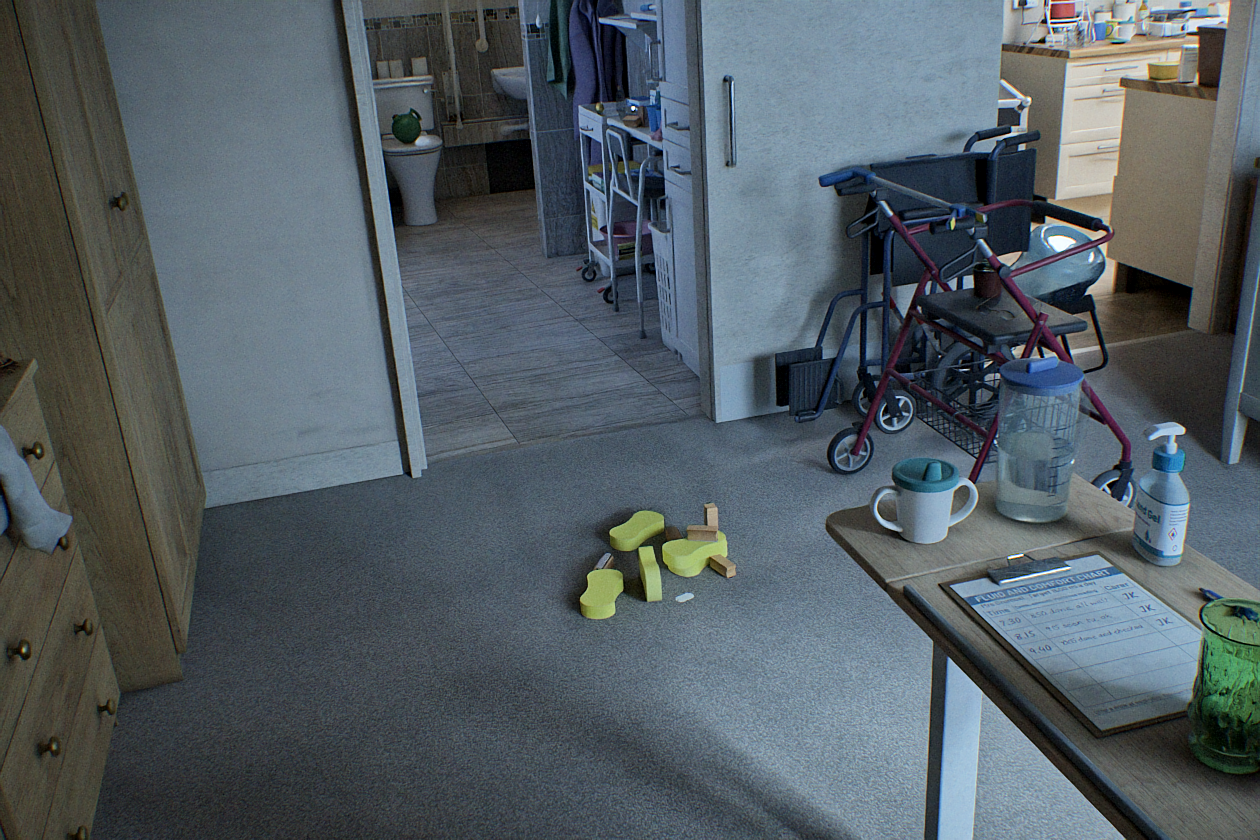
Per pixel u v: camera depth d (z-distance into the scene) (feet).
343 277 11.261
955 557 4.874
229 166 10.611
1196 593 4.505
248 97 10.449
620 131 15.187
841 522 5.223
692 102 11.824
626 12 18.465
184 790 7.663
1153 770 3.598
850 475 11.430
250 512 11.503
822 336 12.185
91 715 7.445
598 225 18.584
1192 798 3.475
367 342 11.557
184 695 8.668
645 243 17.587
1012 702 3.952
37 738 6.270
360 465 11.946
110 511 8.227
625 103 17.732
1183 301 15.784
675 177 13.520
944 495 4.891
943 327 10.340
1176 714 3.825
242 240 10.875
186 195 10.596
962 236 11.692
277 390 11.475
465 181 25.465
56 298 7.624
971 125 12.381
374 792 7.527
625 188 16.922
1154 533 4.672
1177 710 3.837
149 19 10.007
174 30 10.091
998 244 11.999
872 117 12.029
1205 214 14.225
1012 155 11.714
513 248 20.963
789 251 12.308
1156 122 14.975
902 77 11.964
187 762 7.932
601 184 17.453
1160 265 15.333
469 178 25.466
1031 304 10.124
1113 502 5.238
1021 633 4.305
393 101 23.830
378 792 7.524
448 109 24.805
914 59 11.930
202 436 11.428
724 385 12.657
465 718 8.193
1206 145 14.208
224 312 11.063
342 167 10.891
